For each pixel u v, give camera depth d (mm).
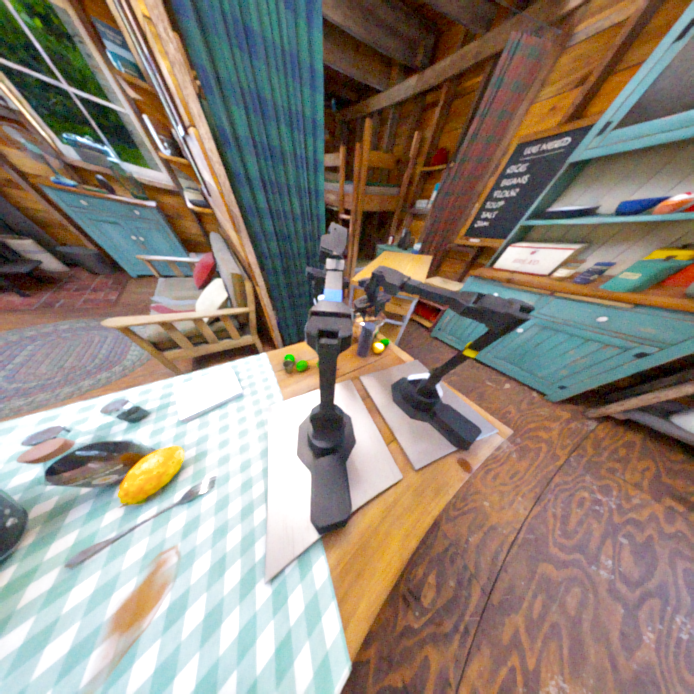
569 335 1514
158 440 572
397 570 421
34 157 2391
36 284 2492
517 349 1743
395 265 1481
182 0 817
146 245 2779
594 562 1060
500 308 387
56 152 2514
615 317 1368
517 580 968
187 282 2121
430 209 2416
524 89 1704
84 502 490
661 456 1487
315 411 444
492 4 1806
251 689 351
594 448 1459
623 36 1496
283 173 1114
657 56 1270
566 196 1665
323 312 343
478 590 927
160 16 813
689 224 1426
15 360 1690
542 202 1611
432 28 2131
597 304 1394
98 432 594
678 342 1282
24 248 2593
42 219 2782
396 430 603
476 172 1900
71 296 2382
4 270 2199
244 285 1430
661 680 905
